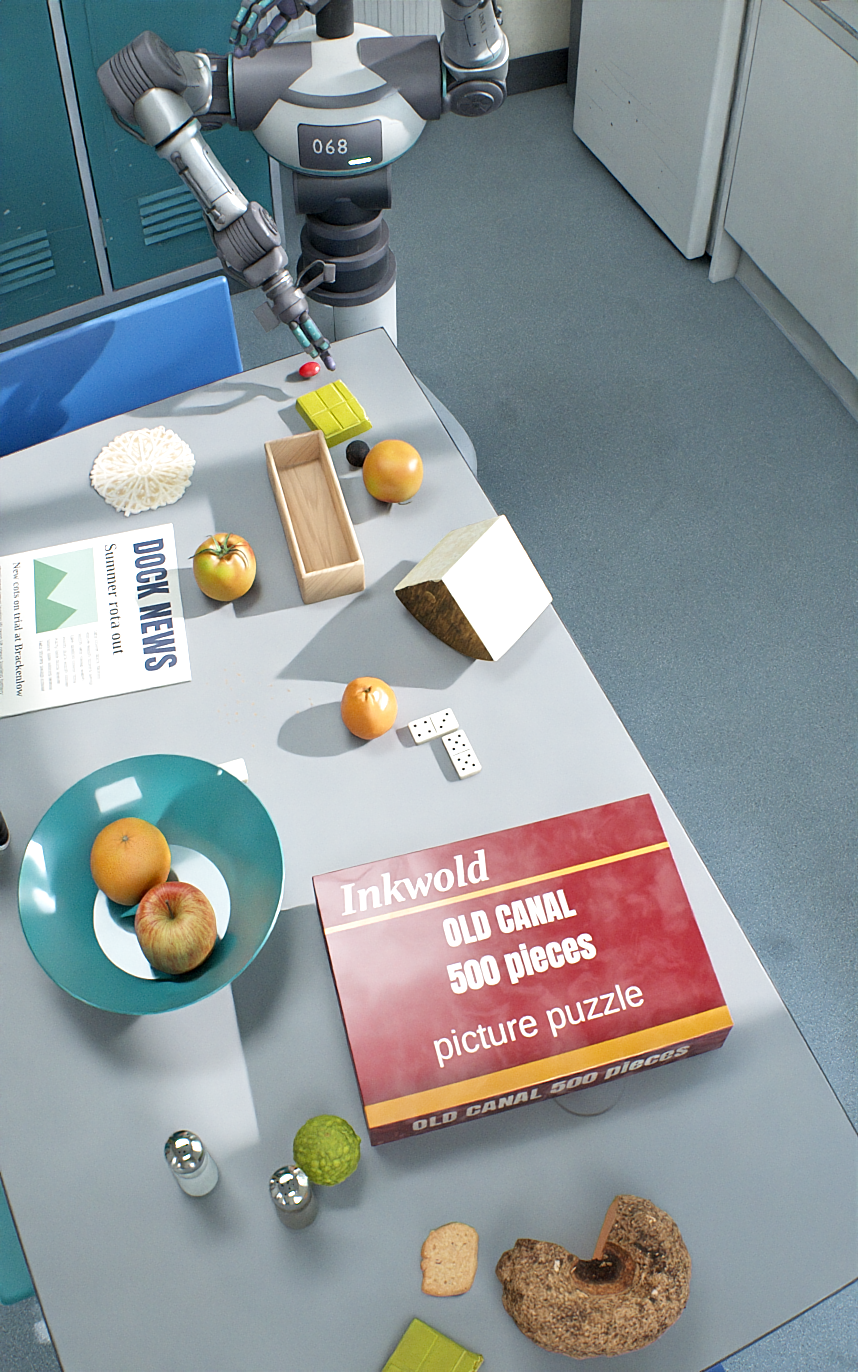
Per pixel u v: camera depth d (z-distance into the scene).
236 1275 1.035
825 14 2.123
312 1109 1.117
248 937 1.156
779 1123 1.106
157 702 1.348
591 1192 1.076
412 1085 1.074
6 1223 1.314
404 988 1.122
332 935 1.149
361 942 1.145
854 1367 1.626
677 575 2.383
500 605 1.343
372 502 1.498
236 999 1.173
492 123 3.193
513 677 1.366
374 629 1.400
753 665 2.275
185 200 2.532
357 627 1.401
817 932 1.996
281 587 1.430
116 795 1.231
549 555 2.407
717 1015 1.106
